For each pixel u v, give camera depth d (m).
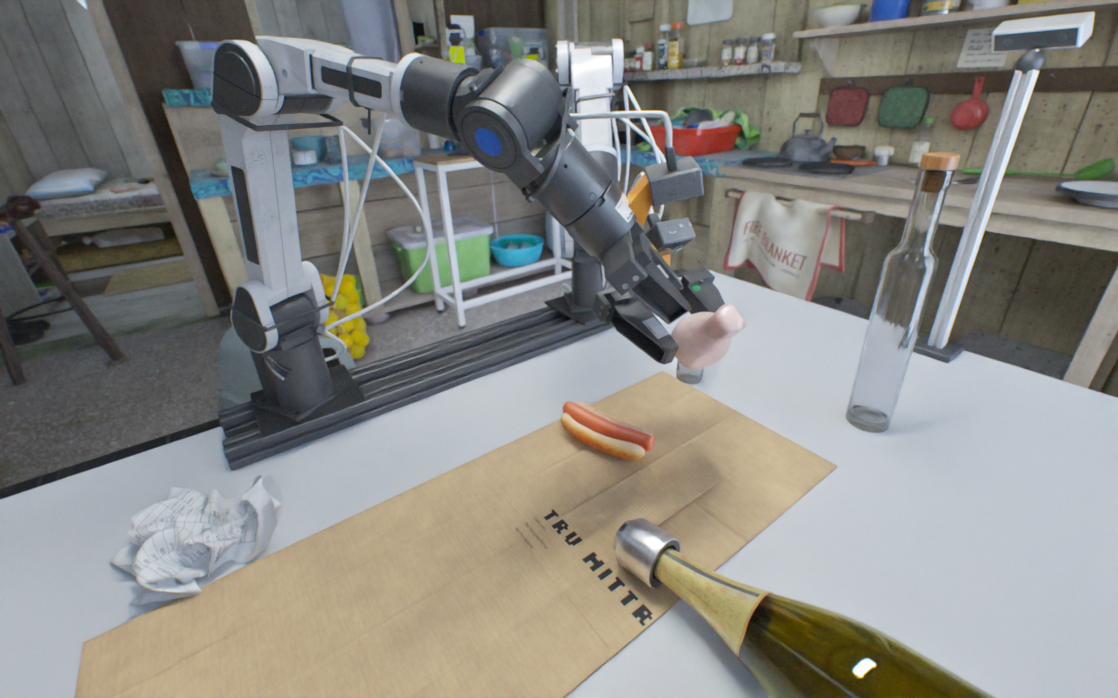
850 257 2.169
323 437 0.652
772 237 1.801
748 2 2.232
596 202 0.400
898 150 1.903
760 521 0.501
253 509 0.488
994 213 1.329
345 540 0.495
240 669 0.385
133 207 3.787
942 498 0.524
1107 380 1.596
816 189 1.713
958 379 0.730
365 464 0.602
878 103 1.915
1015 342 1.640
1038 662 0.376
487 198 3.360
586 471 0.576
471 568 0.462
